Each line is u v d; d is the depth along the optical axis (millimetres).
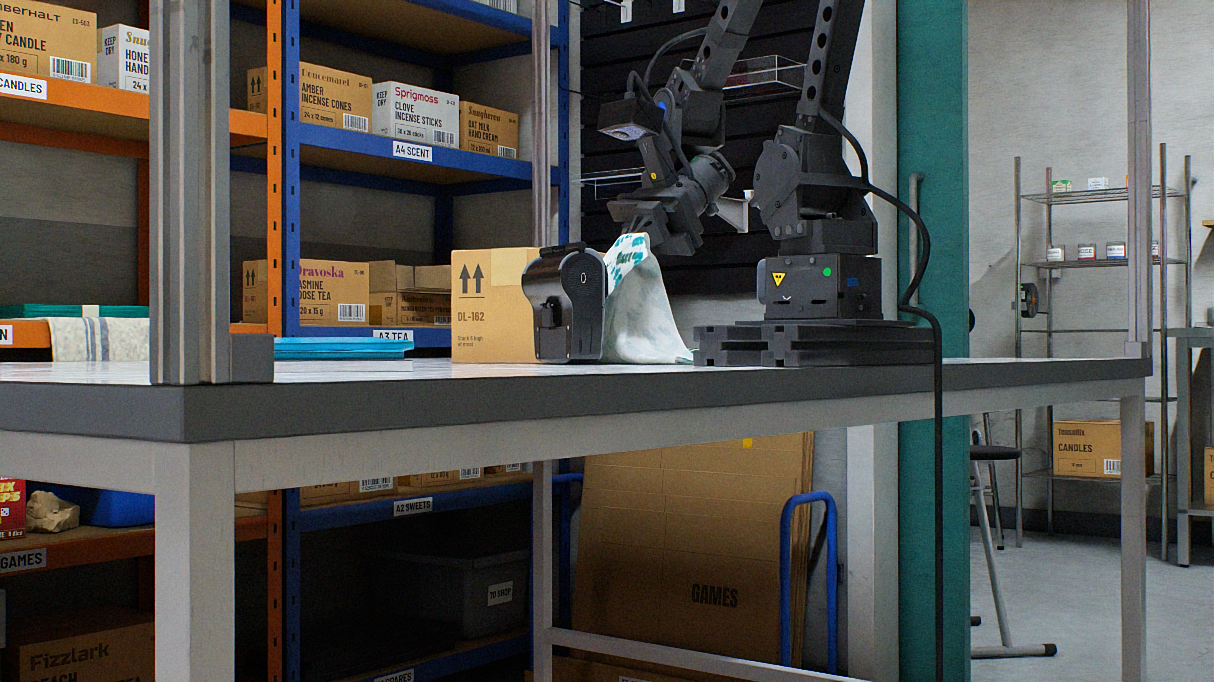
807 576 2959
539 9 2832
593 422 932
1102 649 3513
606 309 1521
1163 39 5457
